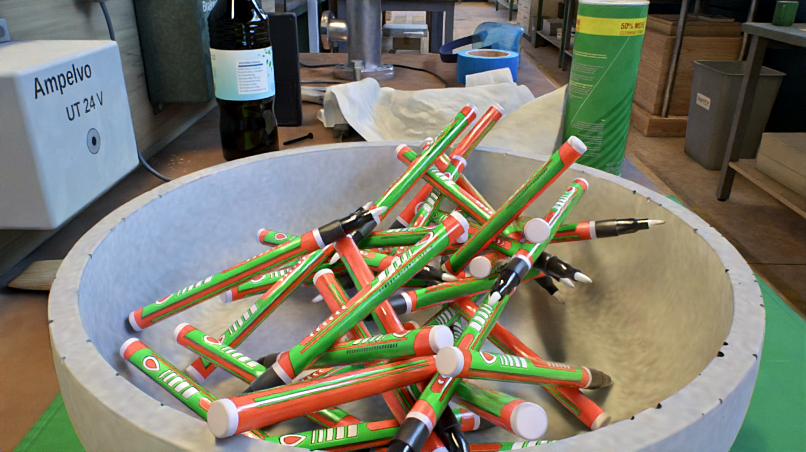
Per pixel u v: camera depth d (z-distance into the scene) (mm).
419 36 5202
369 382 202
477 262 272
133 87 659
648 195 332
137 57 668
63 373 199
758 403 327
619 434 168
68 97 394
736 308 228
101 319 272
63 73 388
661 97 3833
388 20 10005
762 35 2462
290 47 790
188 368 289
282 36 784
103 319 274
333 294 269
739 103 2702
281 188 401
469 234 342
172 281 340
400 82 1114
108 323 279
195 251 359
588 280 281
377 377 206
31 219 380
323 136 792
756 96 3080
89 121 420
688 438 174
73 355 199
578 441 166
